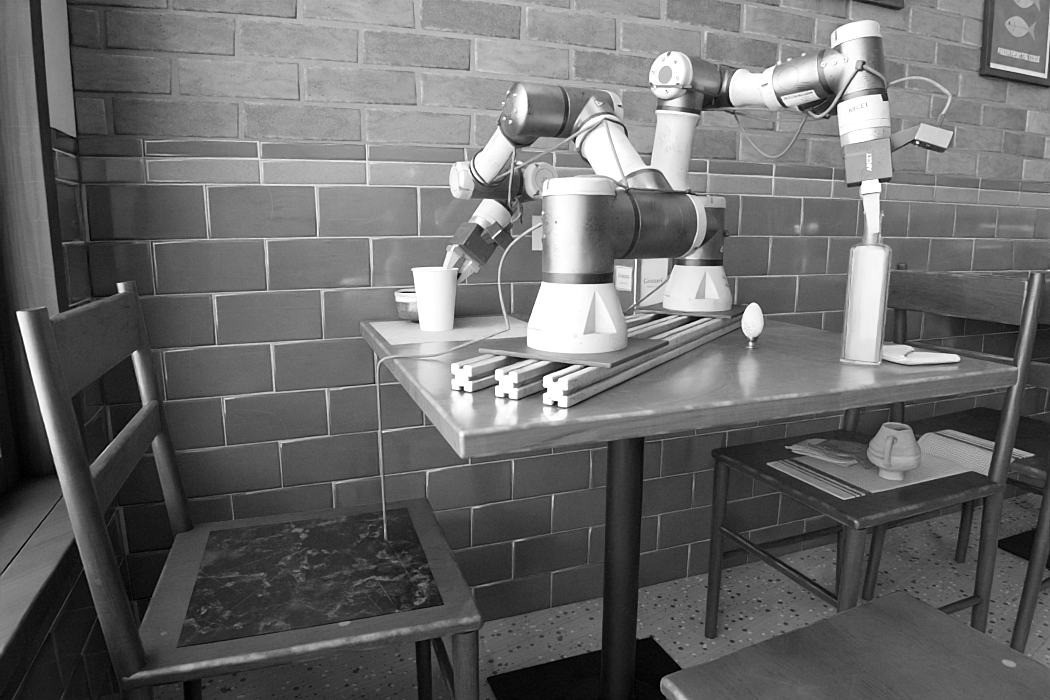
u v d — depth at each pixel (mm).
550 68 1387
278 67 1201
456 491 1478
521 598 1588
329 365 1330
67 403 628
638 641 1469
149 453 1238
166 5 1118
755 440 1763
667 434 1655
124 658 677
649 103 1481
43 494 926
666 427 675
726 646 1465
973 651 715
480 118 1353
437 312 1171
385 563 931
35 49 907
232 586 863
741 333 1162
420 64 1291
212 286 1226
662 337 938
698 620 1568
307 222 1267
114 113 1120
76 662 916
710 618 1485
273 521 1066
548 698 1286
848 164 837
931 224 1865
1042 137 1990
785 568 1251
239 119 1196
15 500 902
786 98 903
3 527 816
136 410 1215
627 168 875
